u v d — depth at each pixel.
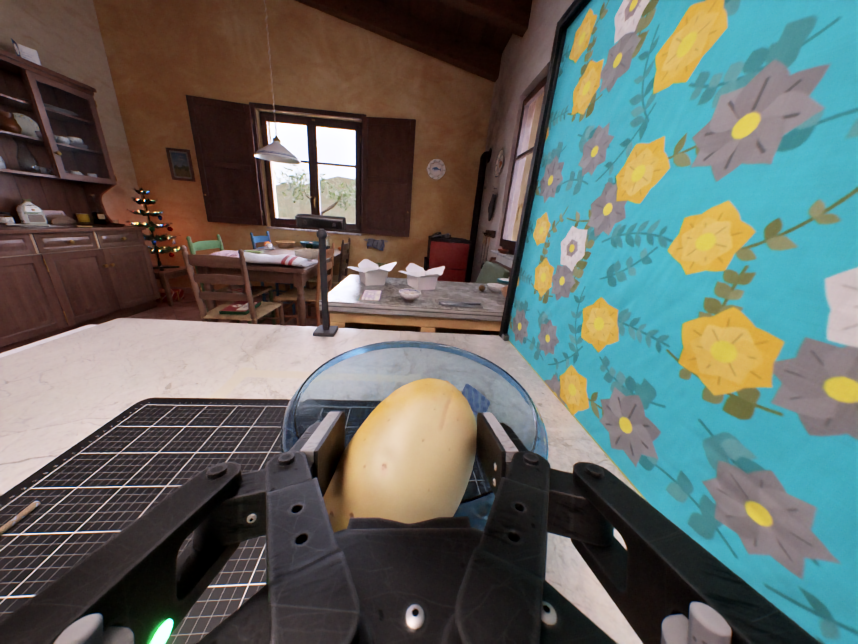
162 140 3.018
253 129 2.990
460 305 1.006
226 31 2.734
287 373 0.578
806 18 0.236
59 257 2.131
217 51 2.783
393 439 0.114
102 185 2.622
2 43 2.073
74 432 0.393
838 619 0.202
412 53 2.854
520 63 2.213
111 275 2.512
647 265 0.377
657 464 0.347
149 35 2.720
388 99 2.978
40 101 2.073
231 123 2.902
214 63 2.814
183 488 0.074
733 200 0.281
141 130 2.979
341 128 3.076
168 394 0.487
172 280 3.530
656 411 0.352
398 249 3.518
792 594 0.226
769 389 0.246
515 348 0.789
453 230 3.467
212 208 3.127
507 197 2.389
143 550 0.056
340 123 3.097
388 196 3.188
